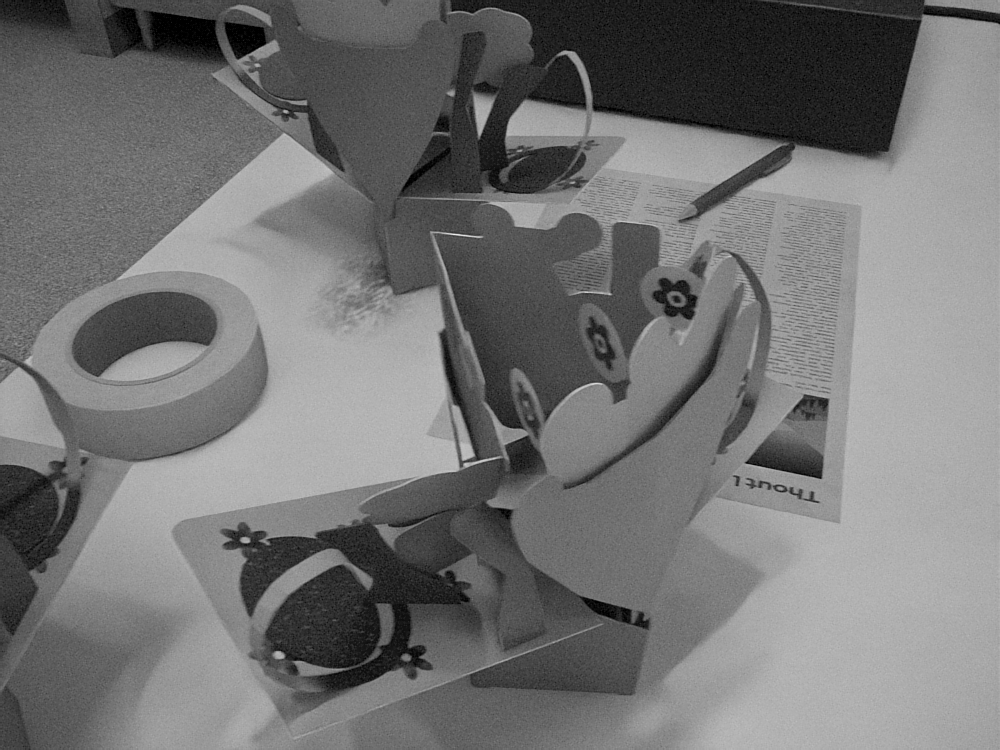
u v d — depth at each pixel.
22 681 0.410
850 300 0.602
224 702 0.403
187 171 2.454
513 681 0.403
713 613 0.434
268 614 0.263
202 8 2.786
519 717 0.397
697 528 0.470
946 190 0.699
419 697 0.404
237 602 0.310
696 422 0.317
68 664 0.417
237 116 2.674
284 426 0.525
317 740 0.390
